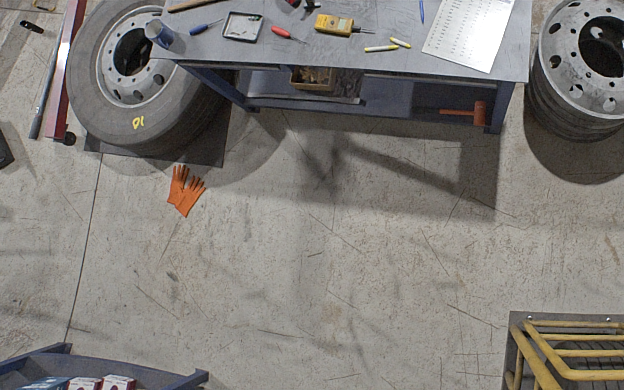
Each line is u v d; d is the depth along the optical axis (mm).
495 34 1596
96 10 2281
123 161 2421
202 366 2188
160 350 2200
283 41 1599
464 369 2209
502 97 1847
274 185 2398
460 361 2218
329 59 1583
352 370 2204
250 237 2341
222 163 2412
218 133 2445
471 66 1572
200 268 2302
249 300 2272
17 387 1997
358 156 2429
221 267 2305
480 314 2268
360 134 2453
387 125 2462
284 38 1601
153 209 2364
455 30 1599
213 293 2275
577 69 1937
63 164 2415
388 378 2198
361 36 1600
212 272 2299
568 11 2007
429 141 2445
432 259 2325
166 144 2277
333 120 2468
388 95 2328
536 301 2280
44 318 2228
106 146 2429
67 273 2280
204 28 1600
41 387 1903
